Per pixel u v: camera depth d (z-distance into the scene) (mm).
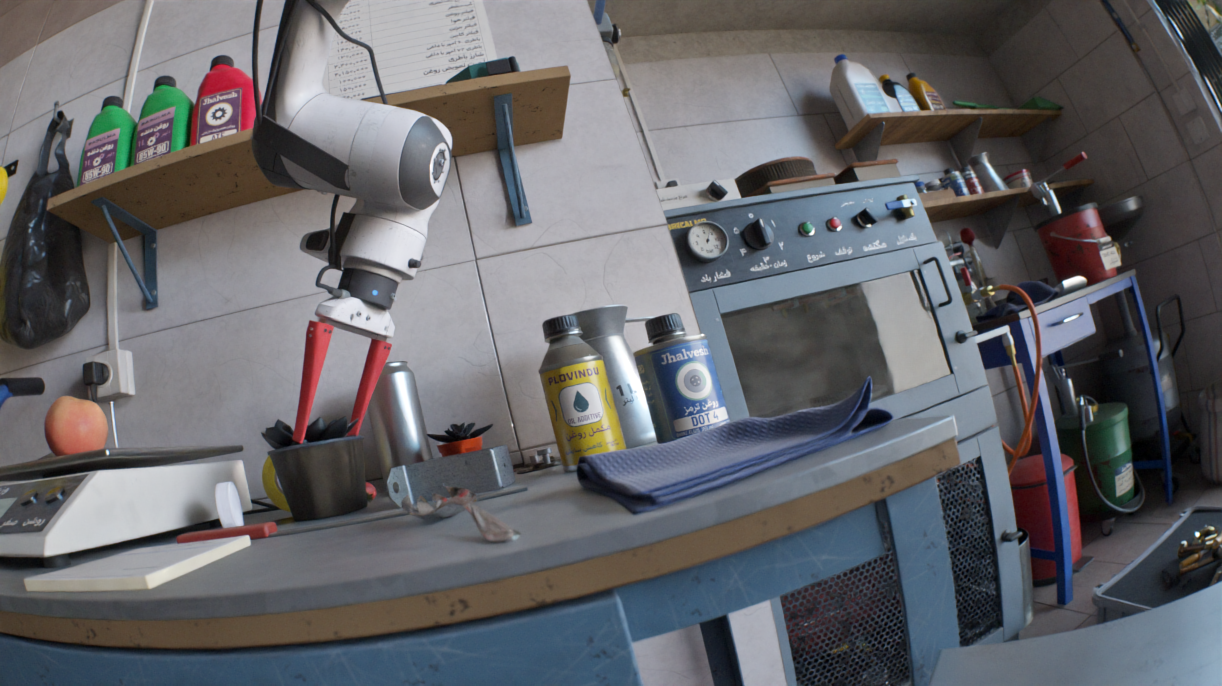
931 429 233
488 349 747
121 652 180
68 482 328
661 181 1558
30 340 613
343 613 196
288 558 267
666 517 216
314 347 473
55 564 272
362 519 386
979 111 1538
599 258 789
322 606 195
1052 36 1521
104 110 670
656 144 1627
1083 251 1235
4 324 597
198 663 181
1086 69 1421
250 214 761
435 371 734
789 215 1004
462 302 758
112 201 617
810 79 1751
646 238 802
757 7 1648
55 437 407
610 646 201
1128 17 1126
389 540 285
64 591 191
